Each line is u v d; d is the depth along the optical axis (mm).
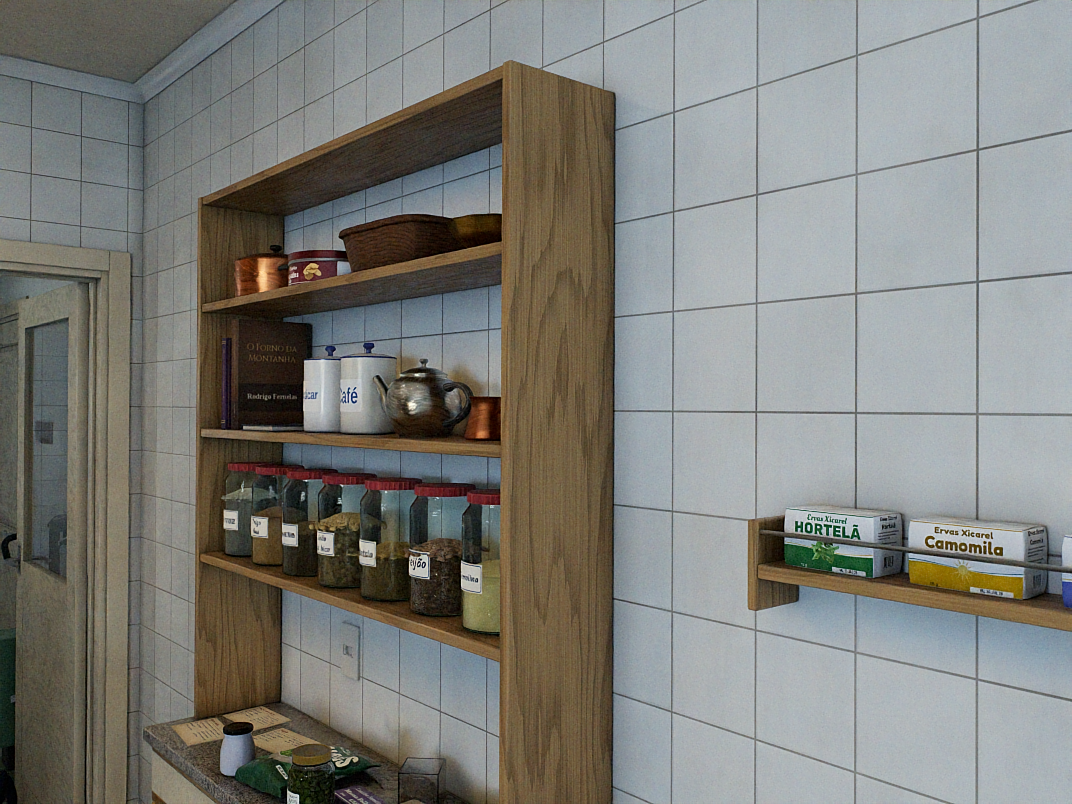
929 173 1097
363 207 2088
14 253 2950
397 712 1964
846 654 1174
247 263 2103
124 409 3167
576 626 1429
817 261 1210
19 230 2972
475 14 1776
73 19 2639
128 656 3187
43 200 3018
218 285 2271
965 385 1063
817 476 1207
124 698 3165
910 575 1038
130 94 3184
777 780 1250
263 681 2344
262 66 2496
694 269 1365
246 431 2043
